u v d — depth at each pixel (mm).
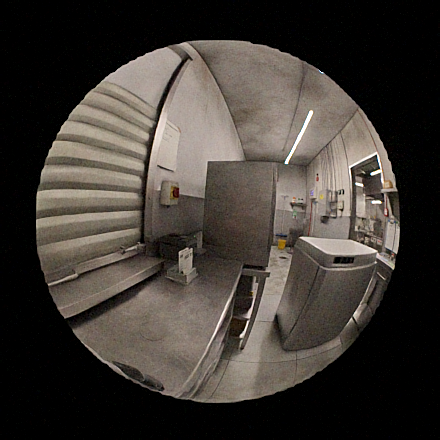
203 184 1293
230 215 784
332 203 2294
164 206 774
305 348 649
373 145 538
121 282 317
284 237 4493
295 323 746
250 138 2947
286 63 473
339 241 948
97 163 308
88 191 302
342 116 962
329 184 2403
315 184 3296
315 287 661
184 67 476
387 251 475
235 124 2383
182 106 728
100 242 362
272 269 2663
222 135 1699
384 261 376
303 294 793
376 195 2066
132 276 365
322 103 982
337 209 2067
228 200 781
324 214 2490
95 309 205
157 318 272
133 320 236
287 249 4160
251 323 783
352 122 851
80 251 273
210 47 400
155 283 441
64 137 114
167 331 234
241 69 852
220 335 572
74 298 147
